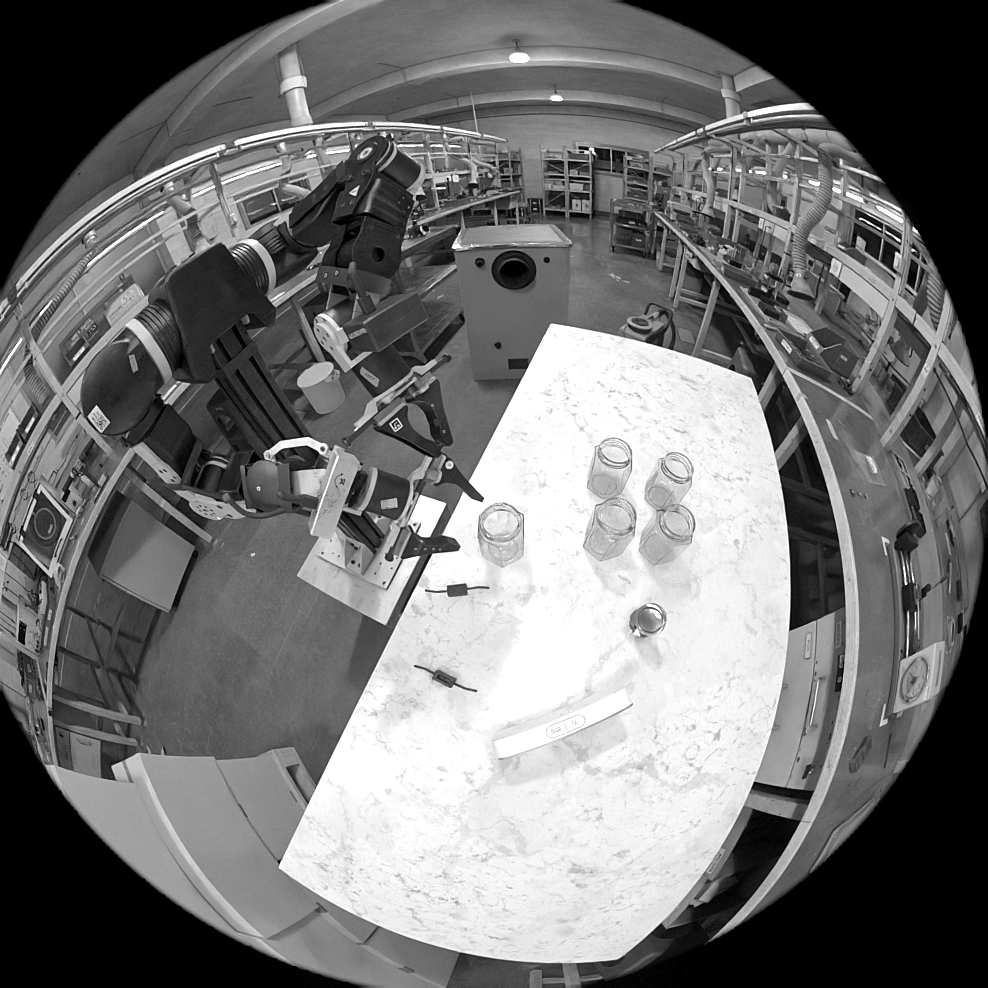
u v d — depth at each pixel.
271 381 0.396
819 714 0.246
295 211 0.263
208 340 0.260
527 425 0.698
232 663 1.072
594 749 0.339
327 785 0.326
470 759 0.355
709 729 0.310
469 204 2.918
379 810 0.303
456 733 0.381
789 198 2.027
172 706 0.895
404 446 1.675
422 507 0.882
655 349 0.836
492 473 0.636
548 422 0.697
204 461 0.364
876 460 0.393
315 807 0.297
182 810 0.215
